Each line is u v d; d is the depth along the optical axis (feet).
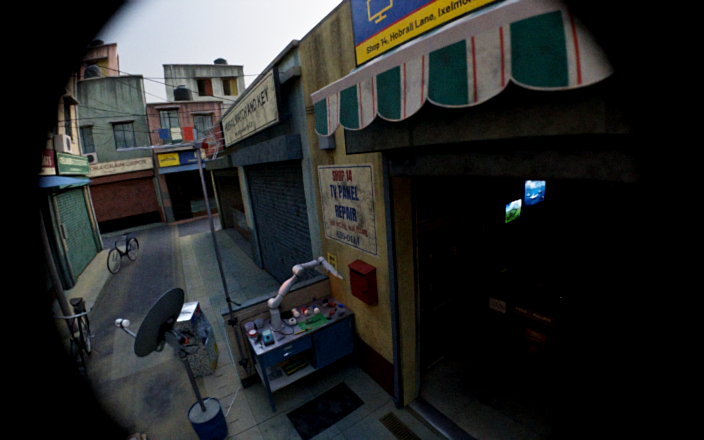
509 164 4.242
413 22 5.050
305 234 13.151
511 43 2.416
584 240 19.386
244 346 9.606
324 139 8.773
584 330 10.569
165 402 9.077
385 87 3.988
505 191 14.245
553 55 2.130
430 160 5.564
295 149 10.757
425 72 3.326
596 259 16.890
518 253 13.330
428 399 8.685
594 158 3.212
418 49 3.330
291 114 11.077
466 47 2.820
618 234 20.615
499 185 13.800
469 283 10.374
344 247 9.636
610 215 24.885
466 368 9.803
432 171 5.580
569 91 2.558
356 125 4.746
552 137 3.614
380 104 4.137
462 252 10.691
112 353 11.841
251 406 8.968
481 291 10.255
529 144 3.919
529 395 8.112
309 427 8.050
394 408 8.502
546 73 2.219
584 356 9.149
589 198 18.572
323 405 8.869
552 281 15.081
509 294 9.282
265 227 18.938
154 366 11.053
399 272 7.386
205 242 31.113
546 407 7.493
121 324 7.071
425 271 9.252
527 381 8.695
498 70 2.594
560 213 17.069
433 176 5.472
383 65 3.900
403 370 8.143
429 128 4.231
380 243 7.831
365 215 8.166
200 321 11.516
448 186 11.396
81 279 20.729
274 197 16.035
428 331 9.917
